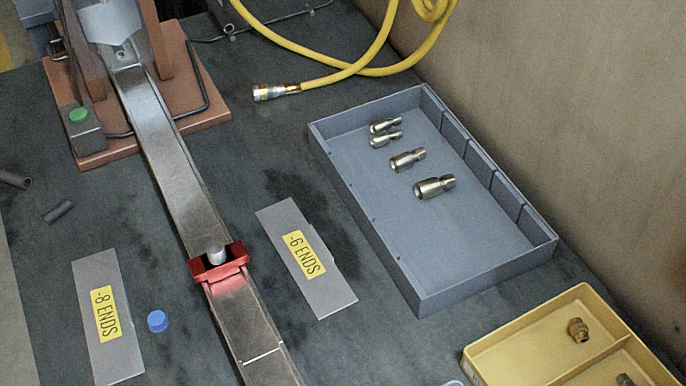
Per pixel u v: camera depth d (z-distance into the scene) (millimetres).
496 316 904
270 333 832
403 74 1224
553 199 995
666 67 714
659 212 803
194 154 1102
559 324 891
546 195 1008
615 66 781
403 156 1054
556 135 932
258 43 1287
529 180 1036
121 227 1008
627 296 918
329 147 1103
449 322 899
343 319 904
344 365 861
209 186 1058
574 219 965
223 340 886
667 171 767
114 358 869
